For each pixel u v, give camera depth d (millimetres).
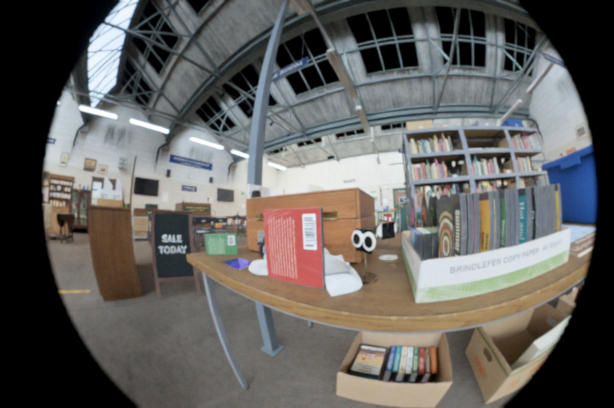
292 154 11134
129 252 755
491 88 2725
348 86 3030
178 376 247
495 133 1442
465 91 3410
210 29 1791
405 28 2506
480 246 167
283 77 4662
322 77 4513
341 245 378
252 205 518
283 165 12324
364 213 417
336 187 10765
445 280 153
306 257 266
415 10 1909
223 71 2705
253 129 792
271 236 300
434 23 2022
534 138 2338
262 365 531
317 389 397
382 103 5010
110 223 608
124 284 607
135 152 3688
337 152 10262
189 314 823
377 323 154
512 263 106
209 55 2377
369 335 655
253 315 1041
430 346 480
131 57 1380
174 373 250
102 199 564
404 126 7508
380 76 4153
